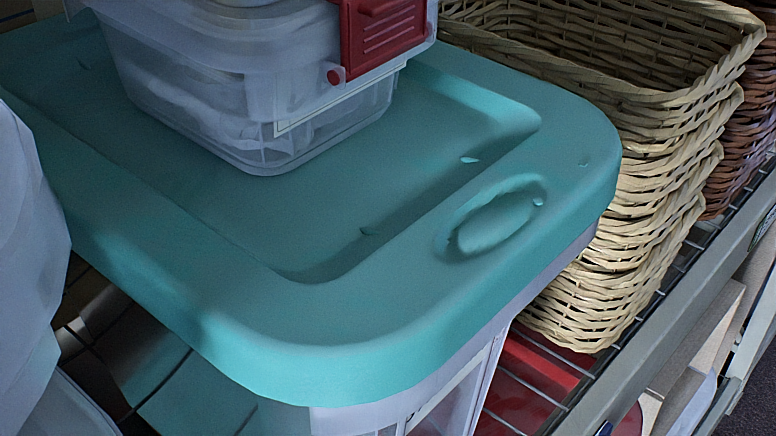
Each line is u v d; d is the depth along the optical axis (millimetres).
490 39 624
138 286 384
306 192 432
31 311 740
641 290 727
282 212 418
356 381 337
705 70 709
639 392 817
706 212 922
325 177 443
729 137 832
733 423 2111
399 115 497
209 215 421
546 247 408
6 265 697
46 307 752
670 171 632
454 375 513
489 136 485
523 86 512
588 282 680
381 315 348
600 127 474
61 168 433
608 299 714
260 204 423
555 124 476
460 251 385
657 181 611
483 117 503
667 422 1448
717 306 1331
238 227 413
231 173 445
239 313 348
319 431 594
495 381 1037
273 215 416
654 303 824
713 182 879
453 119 496
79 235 408
